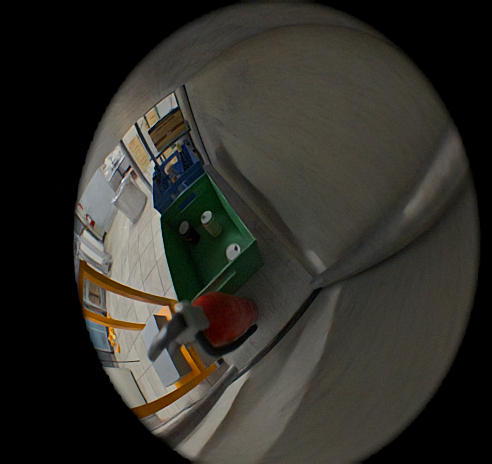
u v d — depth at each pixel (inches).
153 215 37.81
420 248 3.84
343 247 12.14
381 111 2.94
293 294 19.29
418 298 2.63
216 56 5.02
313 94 5.06
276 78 5.51
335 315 10.33
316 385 4.72
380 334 3.83
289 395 5.40
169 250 14.27
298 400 4.45
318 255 17.70
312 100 5.44
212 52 3.35
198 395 15.93
